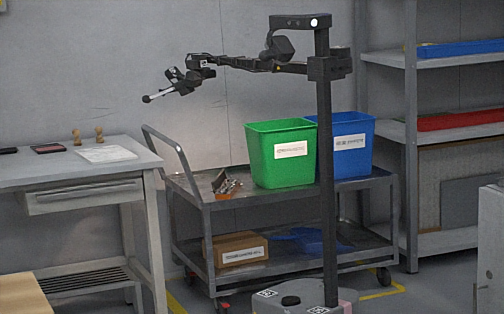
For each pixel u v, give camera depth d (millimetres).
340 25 4110
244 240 3791
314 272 3765
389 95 4301
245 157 4117
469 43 4011
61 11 3647
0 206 3771
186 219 4094
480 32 4390
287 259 3799
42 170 3305
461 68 4406
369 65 4219
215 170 3999
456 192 4260
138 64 3821
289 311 3394
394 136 3970
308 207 4306
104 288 3599
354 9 4114
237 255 3744
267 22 3979
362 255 3803
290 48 3109
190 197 3612
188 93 3571
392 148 4387
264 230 4169
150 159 3401
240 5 3913
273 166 3667
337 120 3917
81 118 3795
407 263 4055
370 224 4459
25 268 3883
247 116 4066
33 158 3498
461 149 4221
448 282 3938
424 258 4238
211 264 3556
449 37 4335
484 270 2595
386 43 4221
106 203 3400
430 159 4179
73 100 3762
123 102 3842
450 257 4237
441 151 4192
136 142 3701
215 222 4150
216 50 3929
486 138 4248
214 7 3874
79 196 3355
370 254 3818
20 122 3708
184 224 4097
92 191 3332
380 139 4349
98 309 3809
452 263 4160
